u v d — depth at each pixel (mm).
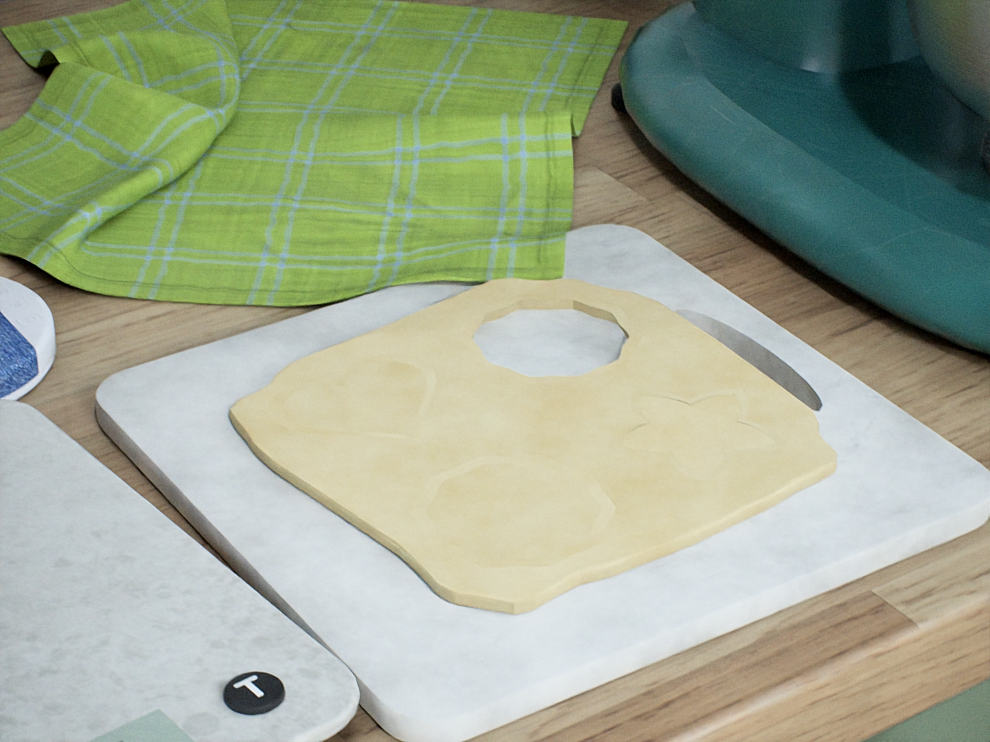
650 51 1079
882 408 874
